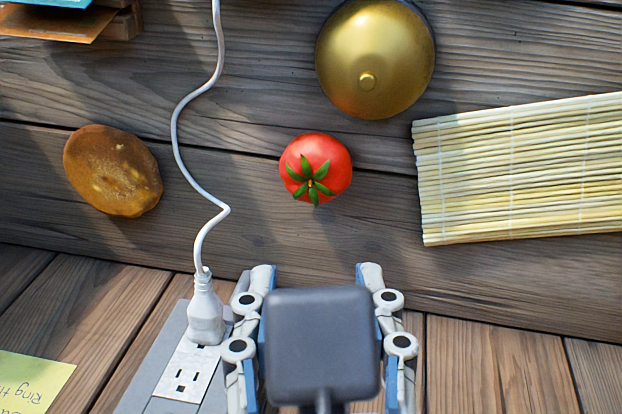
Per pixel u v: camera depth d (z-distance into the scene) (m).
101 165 0.466
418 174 0.423
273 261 0.511
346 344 0.111
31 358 0.441
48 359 0.442
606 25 0.354
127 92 0.441
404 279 0.495
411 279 0.494
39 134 0.478
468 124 0.396
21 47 0.436
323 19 0.384
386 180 0.443
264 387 0.434
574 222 0.423
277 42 0.398
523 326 0.501
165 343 0.400
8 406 0.402
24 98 0.461
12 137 0.485
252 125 0.438
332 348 0.111
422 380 0.450
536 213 0.427
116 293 0.512
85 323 0.478
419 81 0.358
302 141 0.403
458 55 0.381
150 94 0.439
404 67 0.347
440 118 0.399
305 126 0.430
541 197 0.420
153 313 0.493
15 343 0.454
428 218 0.443
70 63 0.436
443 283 0.490
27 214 0.532
